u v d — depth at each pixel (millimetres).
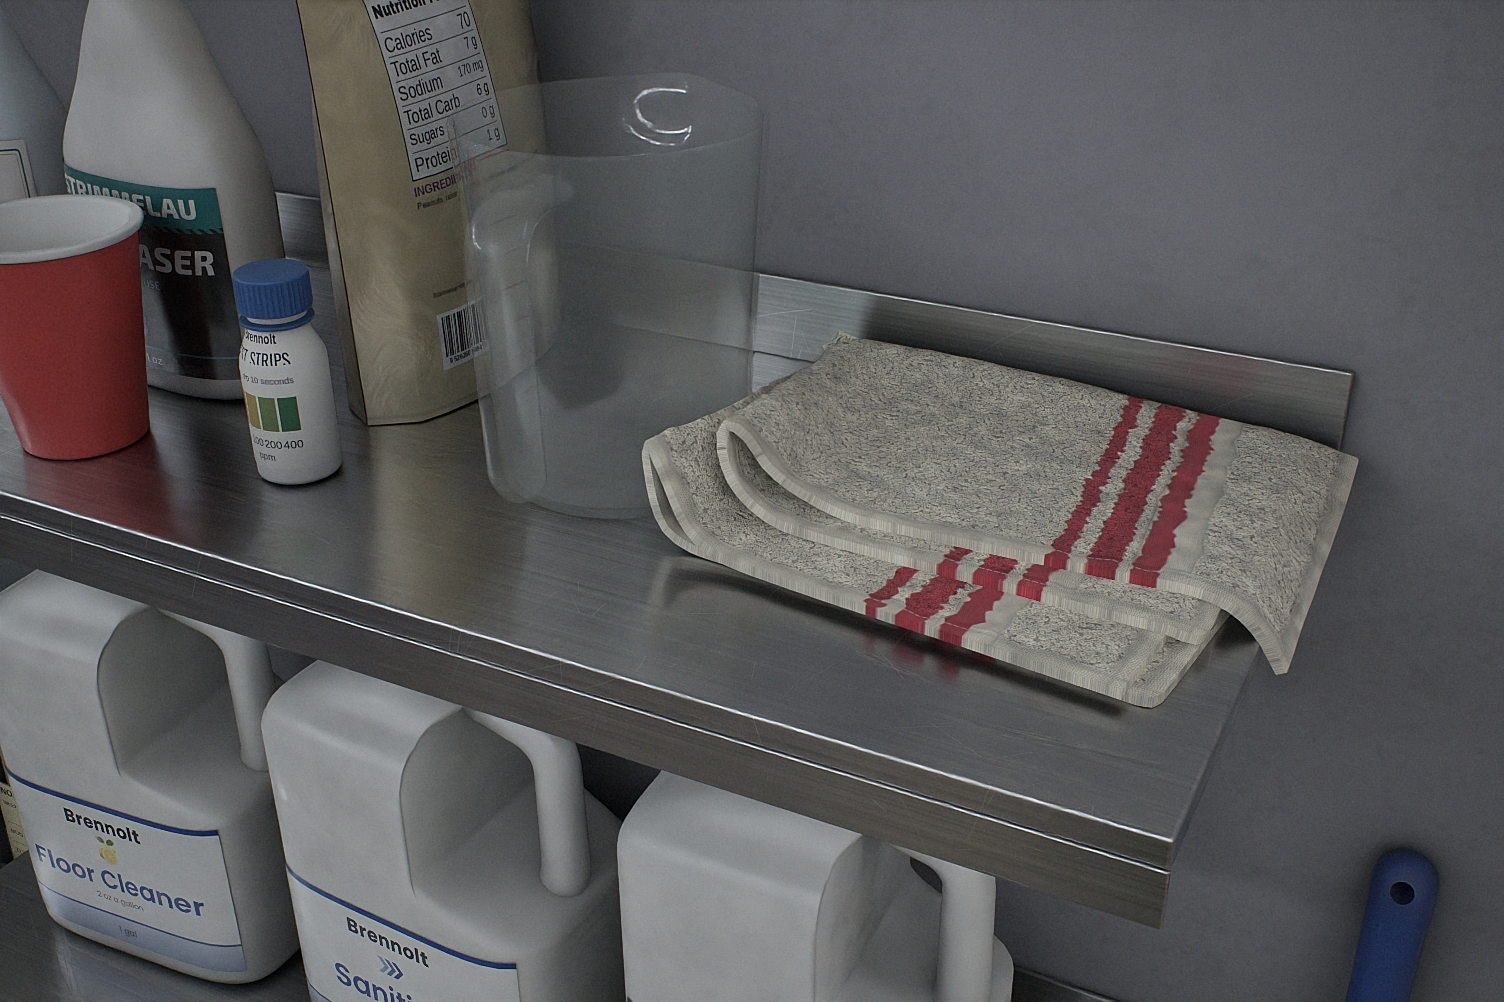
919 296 716
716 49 711
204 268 684
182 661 873
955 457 624
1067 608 540
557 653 533
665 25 718
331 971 833
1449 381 624
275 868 886
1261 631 534
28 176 747
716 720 510
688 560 588
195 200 670
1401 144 595
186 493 639
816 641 539
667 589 570
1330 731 713
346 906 798
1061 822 462
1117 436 641
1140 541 565
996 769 476
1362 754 710
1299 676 708
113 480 649
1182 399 674
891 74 678
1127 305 672
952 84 667
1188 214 644
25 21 907
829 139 704
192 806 846
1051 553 558
